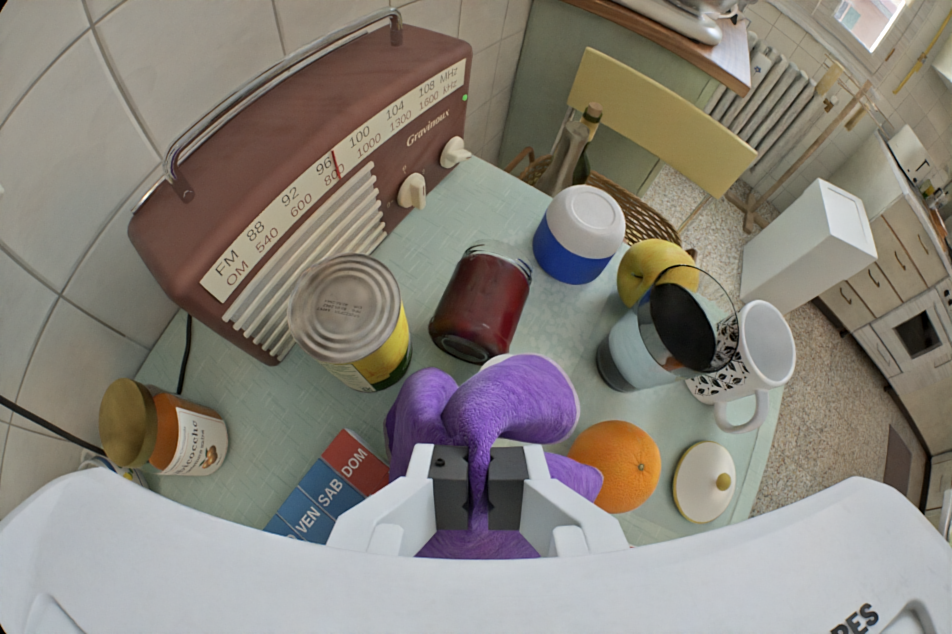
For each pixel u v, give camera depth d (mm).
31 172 71
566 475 153
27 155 61
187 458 190
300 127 186
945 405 887
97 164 133
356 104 199
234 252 168
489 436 93
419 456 86
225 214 157
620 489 224
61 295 139
